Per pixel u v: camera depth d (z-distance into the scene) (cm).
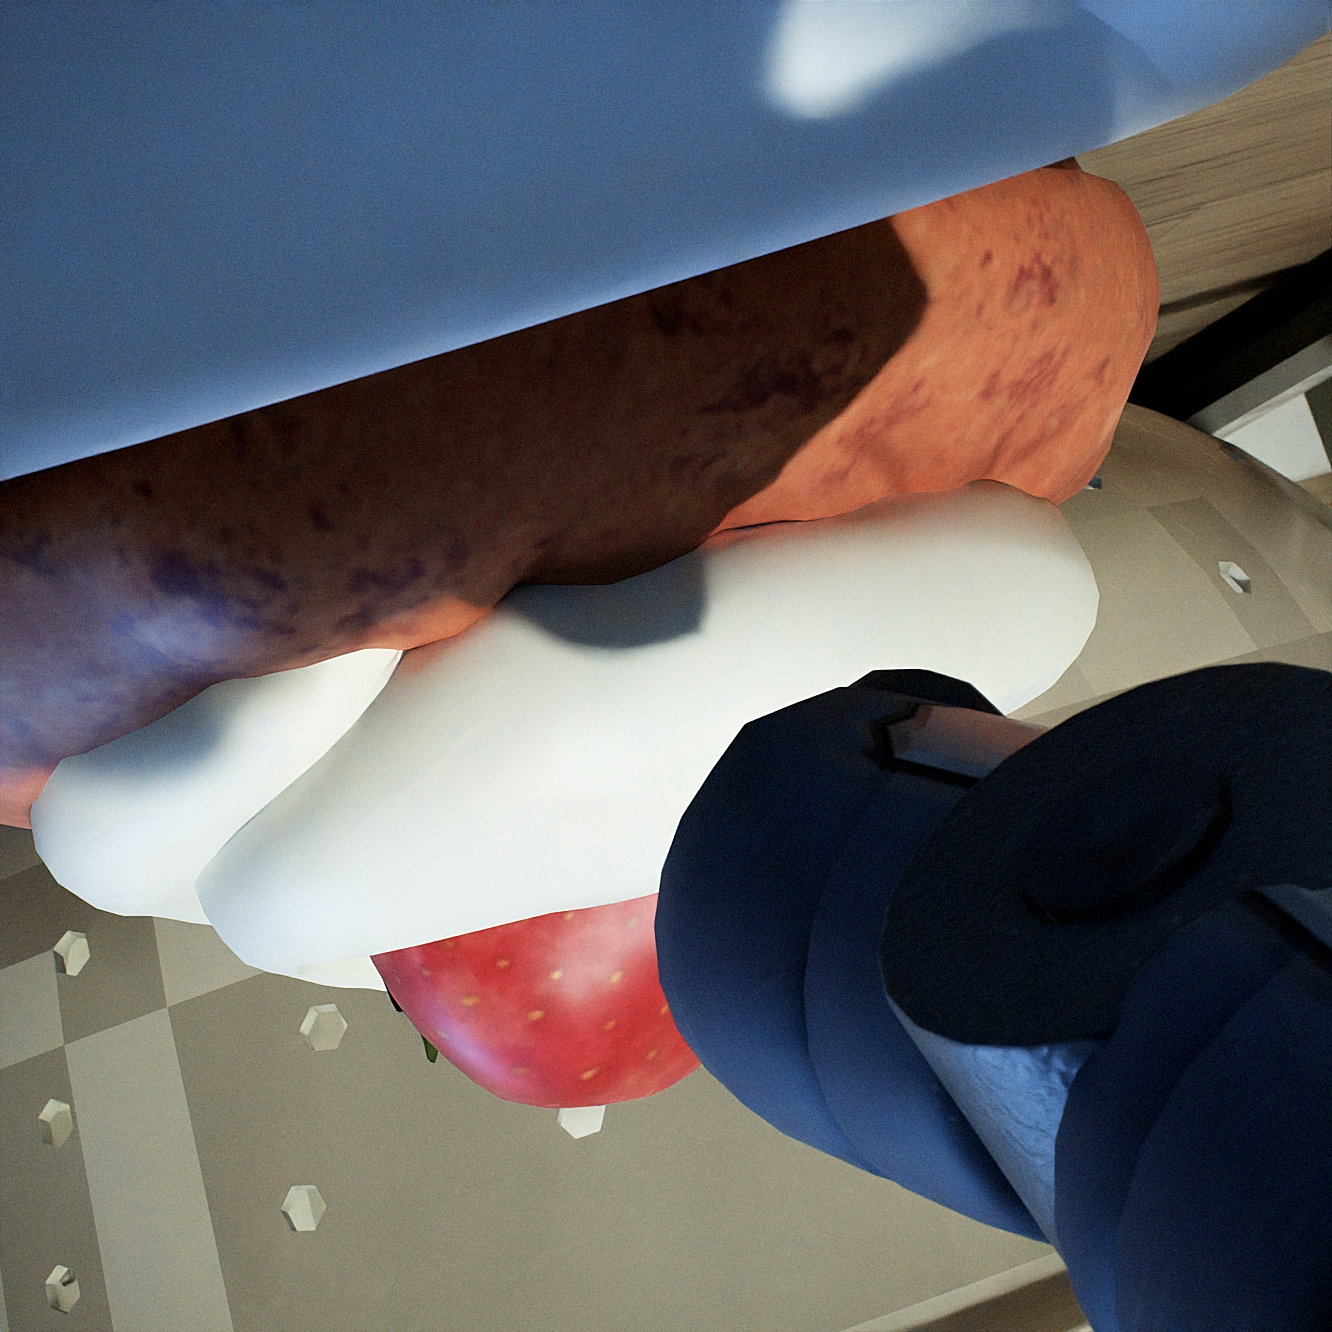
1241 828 10.2
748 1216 27.4
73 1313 28.9
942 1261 27.3
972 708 12.7
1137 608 30.8
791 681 15.7
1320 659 32.0
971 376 16.1
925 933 10.6
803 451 15.6
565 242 11.0
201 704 15.9
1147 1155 9.3
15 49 10.3
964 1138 11.0
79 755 16.5
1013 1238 27.5
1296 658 31.7
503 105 10.8
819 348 15.2
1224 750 10.6
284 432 14.8
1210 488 33.2
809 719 12.4
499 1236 27.5
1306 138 38.2
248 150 10.6
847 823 11.6
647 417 15.0
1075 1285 9.9
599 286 11.2
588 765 15.5
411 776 15.6
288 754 15.9
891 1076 11.1
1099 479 32.3
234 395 10.9
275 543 14.9
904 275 15.3
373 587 15.1
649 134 11.0
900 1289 27.2
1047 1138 10.1
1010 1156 10.4
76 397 10.6
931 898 10.8
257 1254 28.1
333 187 10.7
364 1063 28.2
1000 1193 11.1
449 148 10.8
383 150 10.7
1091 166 35.7
